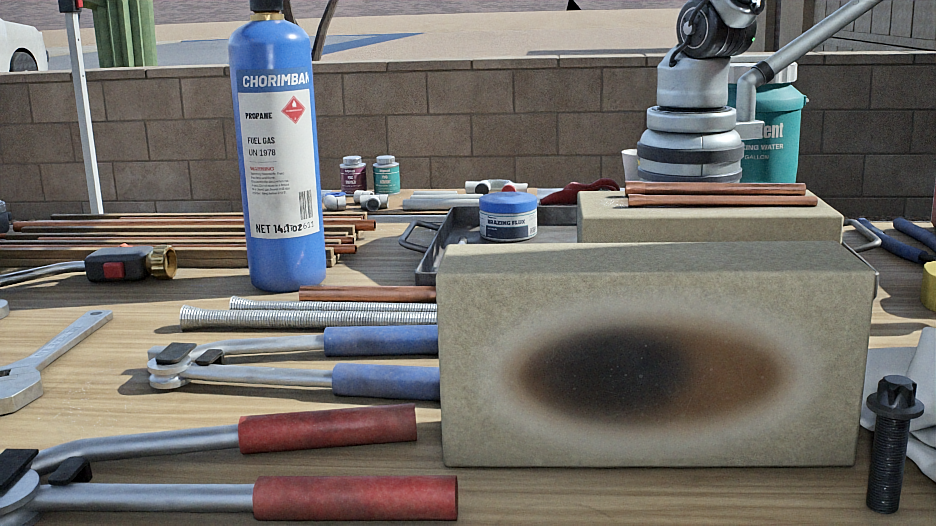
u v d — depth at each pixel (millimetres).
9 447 538
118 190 4514
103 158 4475
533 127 4212
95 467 513
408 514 443
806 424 480
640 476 488
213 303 801
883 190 4122
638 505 460
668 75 1140
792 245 505
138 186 4496
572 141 4211
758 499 461
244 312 728
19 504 444
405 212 2161
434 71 4190
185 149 4418
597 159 4222
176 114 4371
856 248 829
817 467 490
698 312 467
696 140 1127
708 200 809
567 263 483
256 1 772
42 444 542
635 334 472
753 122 1228
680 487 476
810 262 472
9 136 4495
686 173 1137
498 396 487
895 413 421
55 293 843
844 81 4007
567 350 477
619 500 465
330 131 4317
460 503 467
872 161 4091
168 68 4309
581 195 877
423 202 2168
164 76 4320
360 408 532
